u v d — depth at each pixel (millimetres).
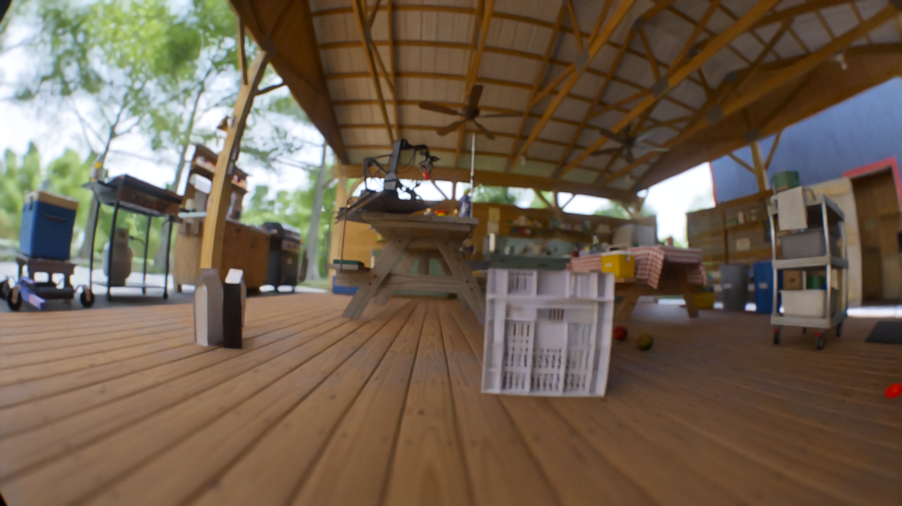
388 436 553
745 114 2853
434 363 1184
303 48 2986
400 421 647
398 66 3909
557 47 3503
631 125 3385
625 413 648
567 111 4665
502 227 5915
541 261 5330
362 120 4966
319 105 3994
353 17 3013
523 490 382
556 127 5061
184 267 2208
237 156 2086
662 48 3073
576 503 331
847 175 1509
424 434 580
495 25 3246
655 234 5549
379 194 1319
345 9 2845
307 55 3159
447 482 407
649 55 2664
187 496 195
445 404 762
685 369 943
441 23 3231
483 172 5929
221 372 693
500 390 863
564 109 4633
